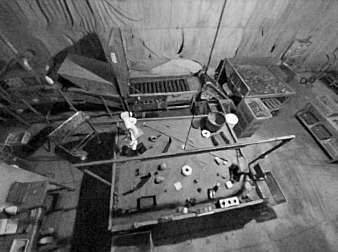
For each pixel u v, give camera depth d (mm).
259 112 3104
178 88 3900
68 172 2992
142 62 4207
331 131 3841
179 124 2982
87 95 3200
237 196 2168
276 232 2433
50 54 3490
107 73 3181
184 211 2016
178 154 1420
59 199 2390
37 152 3240
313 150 3459
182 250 2276
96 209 2599
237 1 3227
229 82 4124
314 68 5448
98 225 2449
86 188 2814
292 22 3778
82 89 3052
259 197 2162
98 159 3193
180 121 3031
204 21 3510
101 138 3524
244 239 2374
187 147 2664
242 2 3242
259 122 3027
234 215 2597
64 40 3302
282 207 2680
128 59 4066
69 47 3445
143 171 2372
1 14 2645
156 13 3209
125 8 3022
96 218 2512
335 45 4574
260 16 3524
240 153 2593
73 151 3183
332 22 3833
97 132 3327
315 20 3750
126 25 3339
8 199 1764
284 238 2376
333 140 3289
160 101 3703
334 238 2349
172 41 3801
